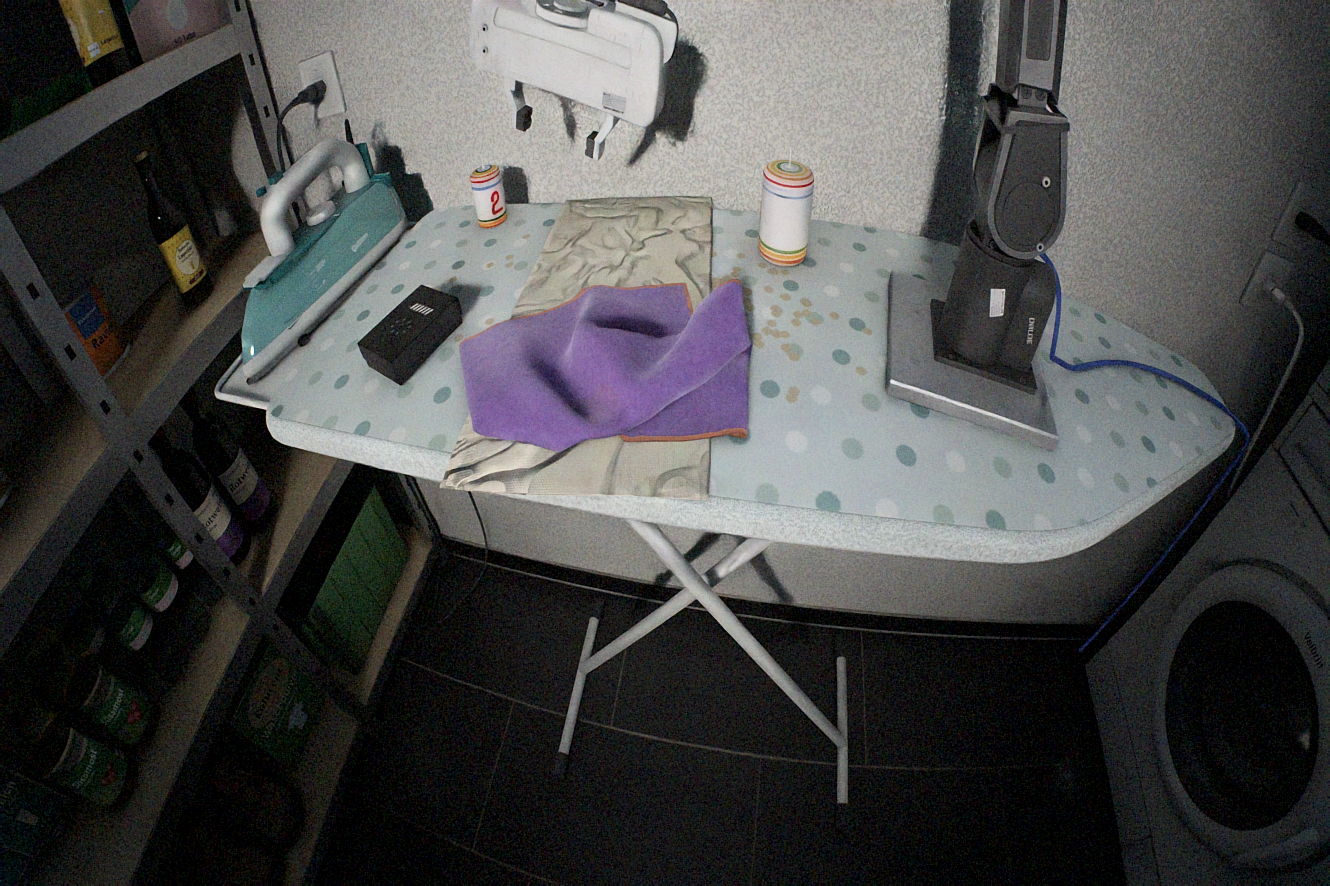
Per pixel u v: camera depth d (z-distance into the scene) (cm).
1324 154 31.6
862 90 50.8
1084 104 43.2
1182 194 43.7
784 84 52.5
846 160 56.1
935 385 35.8
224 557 59.9
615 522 108.7
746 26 49.5
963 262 34.8
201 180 72.8
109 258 57.0
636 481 32.5
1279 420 54.9
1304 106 30.4
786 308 44.7
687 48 52.2
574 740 102.2
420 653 114.2
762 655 75.6
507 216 60.1
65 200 46.7
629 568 118.9
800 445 34.3
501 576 128.9
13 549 29.1
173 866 64.9
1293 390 50.8
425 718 103.8
